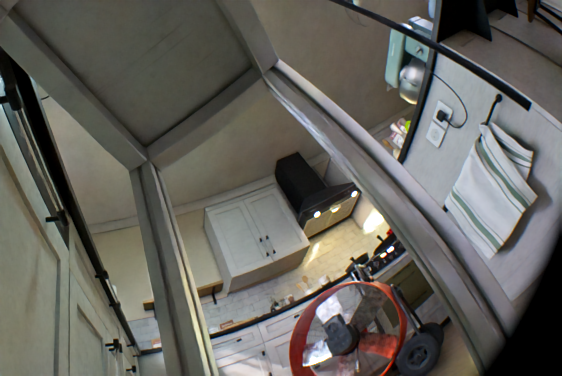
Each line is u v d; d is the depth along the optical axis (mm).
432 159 626
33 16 425
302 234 1990
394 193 165
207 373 175
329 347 713
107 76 461
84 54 447
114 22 430
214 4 420
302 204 2292
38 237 497
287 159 2897
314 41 2406
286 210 2287
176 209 3125
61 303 473
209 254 2515
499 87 56
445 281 72
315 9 2284
